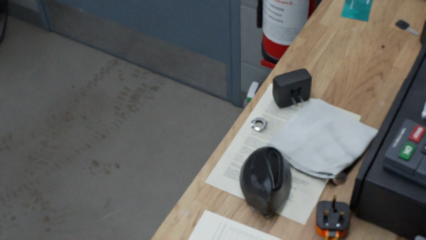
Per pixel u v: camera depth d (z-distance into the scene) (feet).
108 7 7.688
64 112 7.762
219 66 7.373
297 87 3.445
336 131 3.401
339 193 3.160
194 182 3.235
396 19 4.010
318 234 3.010
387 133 3.090
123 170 7.155
